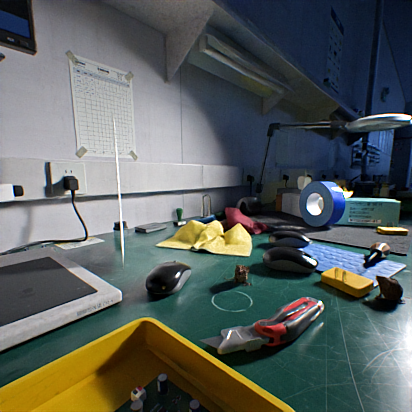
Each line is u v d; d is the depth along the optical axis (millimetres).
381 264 463
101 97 716
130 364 216
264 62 1067
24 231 614
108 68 722
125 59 759
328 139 2352
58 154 651
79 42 658
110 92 735
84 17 660
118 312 314
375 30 2697
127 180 767
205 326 284
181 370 206
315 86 1362
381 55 3870
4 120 561
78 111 675
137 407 164
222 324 287
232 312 312
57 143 646
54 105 632
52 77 621
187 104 969
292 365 225
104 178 712
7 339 238
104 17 699
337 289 373
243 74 1078
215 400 180
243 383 163
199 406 162
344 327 280
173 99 915
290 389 200
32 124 601
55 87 629
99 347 204
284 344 253
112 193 735
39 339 263
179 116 945
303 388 201
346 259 492
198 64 905
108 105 734
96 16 682
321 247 574
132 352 228
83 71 673
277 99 1323
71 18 638
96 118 713
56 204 661
